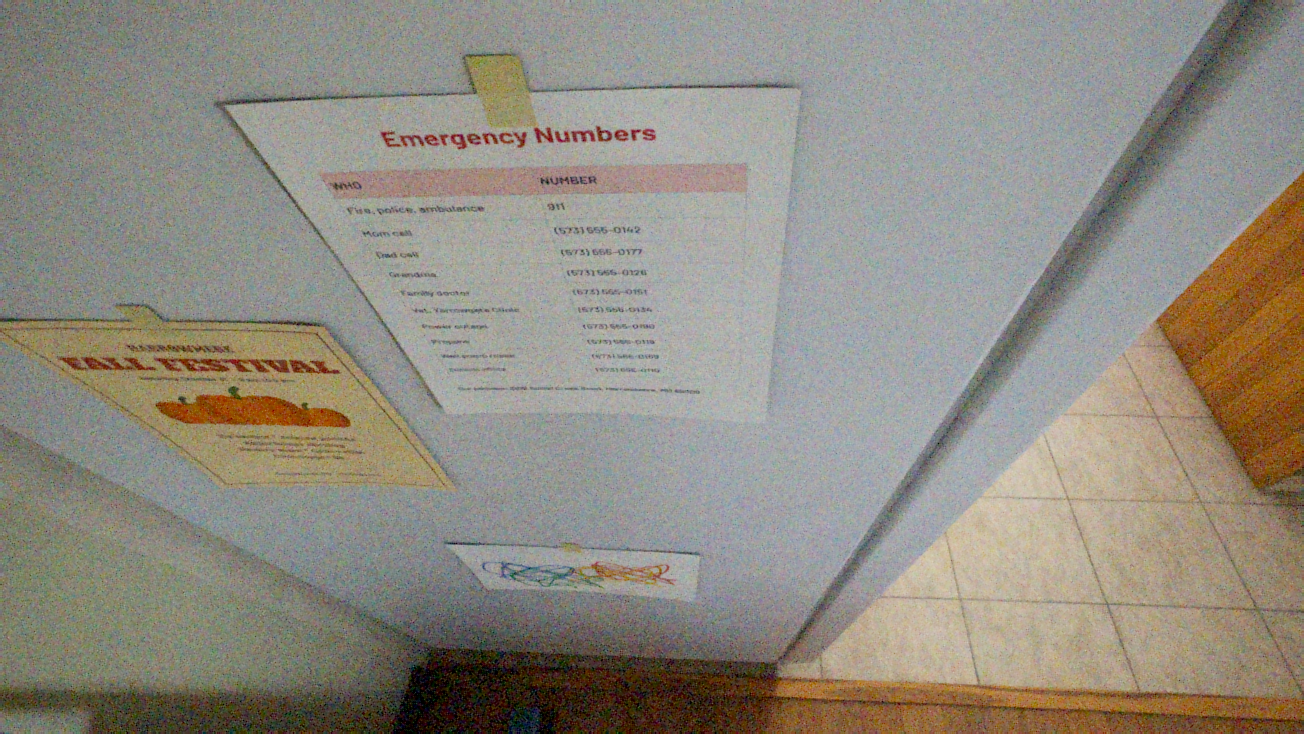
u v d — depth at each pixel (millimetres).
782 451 535
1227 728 1437
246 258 360
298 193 313
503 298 377
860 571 819
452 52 250
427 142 286
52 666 658
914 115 265
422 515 712
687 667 1554
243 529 790
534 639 1343
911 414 474
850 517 657
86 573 691
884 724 1461
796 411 478
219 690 889
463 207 318
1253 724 1441
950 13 229
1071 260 342
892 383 439
